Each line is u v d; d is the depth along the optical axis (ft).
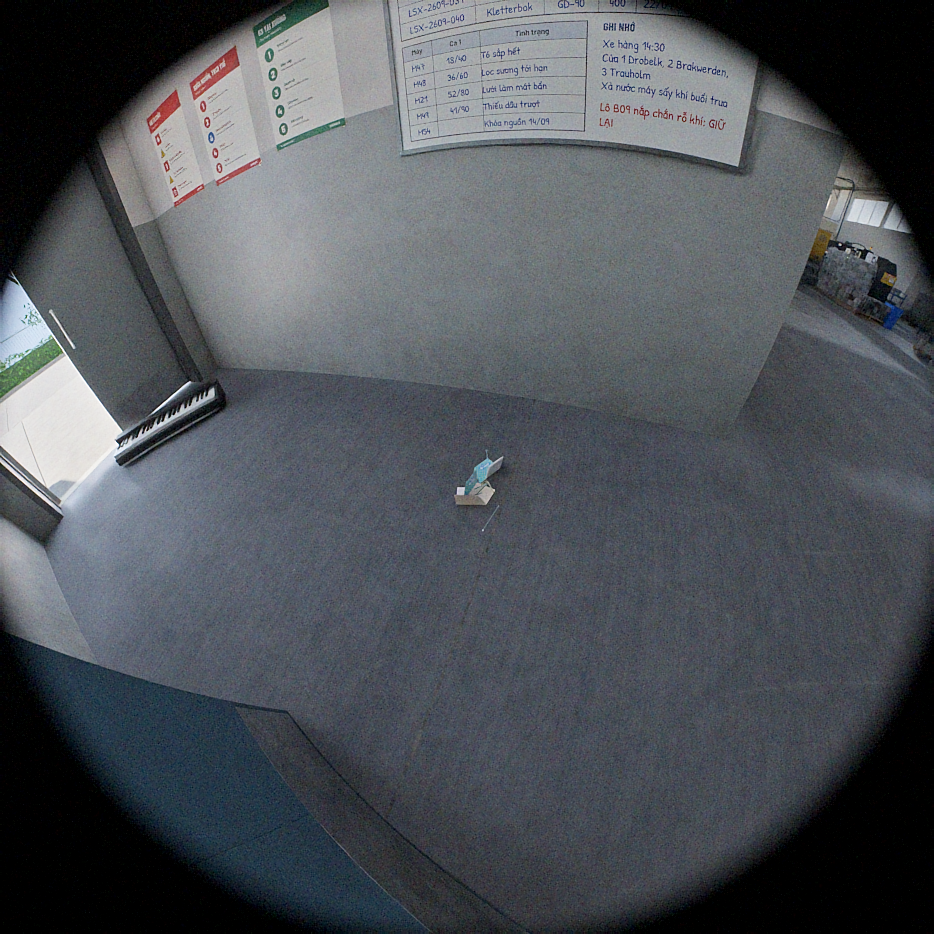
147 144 2.859
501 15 1.476
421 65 2.012
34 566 2.416
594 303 3.740
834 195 26.962
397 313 4.774
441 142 2.711
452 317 4.564
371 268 4.292
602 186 2.660
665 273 3.111
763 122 1.462
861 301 12.825
